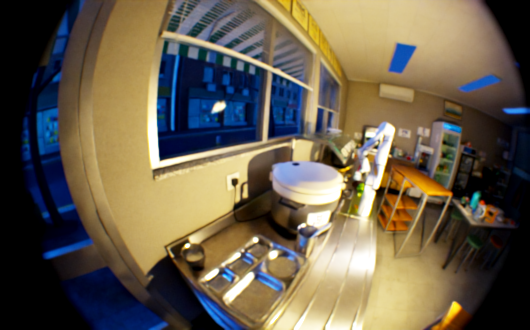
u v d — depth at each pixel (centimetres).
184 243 57.6
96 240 23.4
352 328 28.4
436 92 241.4
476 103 151.3
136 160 39.9
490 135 143.7
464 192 190.4
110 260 26.6
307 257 60.7
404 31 104.2
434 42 90.3
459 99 198.2
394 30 111.8
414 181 142.5
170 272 51.9
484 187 144.3
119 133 33.0
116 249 30.6
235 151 89.9
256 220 92.4
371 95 357.9
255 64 85.7
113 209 31.7
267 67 92.3
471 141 198.2
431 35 82.6
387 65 219.6
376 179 98.8
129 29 24.2
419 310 51.5
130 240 36.5
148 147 43.5
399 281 98.9
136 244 38.6
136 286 33.9
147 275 40.3
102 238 26.0
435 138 251.1
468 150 180.1
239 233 79.0
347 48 202.0
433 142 261.3
